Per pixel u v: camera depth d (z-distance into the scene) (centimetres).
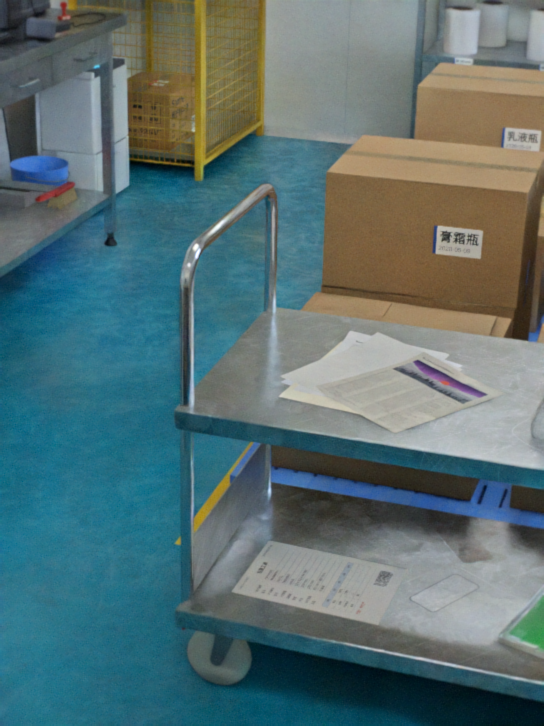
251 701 270.3
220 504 276.9
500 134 437.7
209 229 247.8
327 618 261.8
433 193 338.8
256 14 648.3
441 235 342.2
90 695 270.9
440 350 274.5
